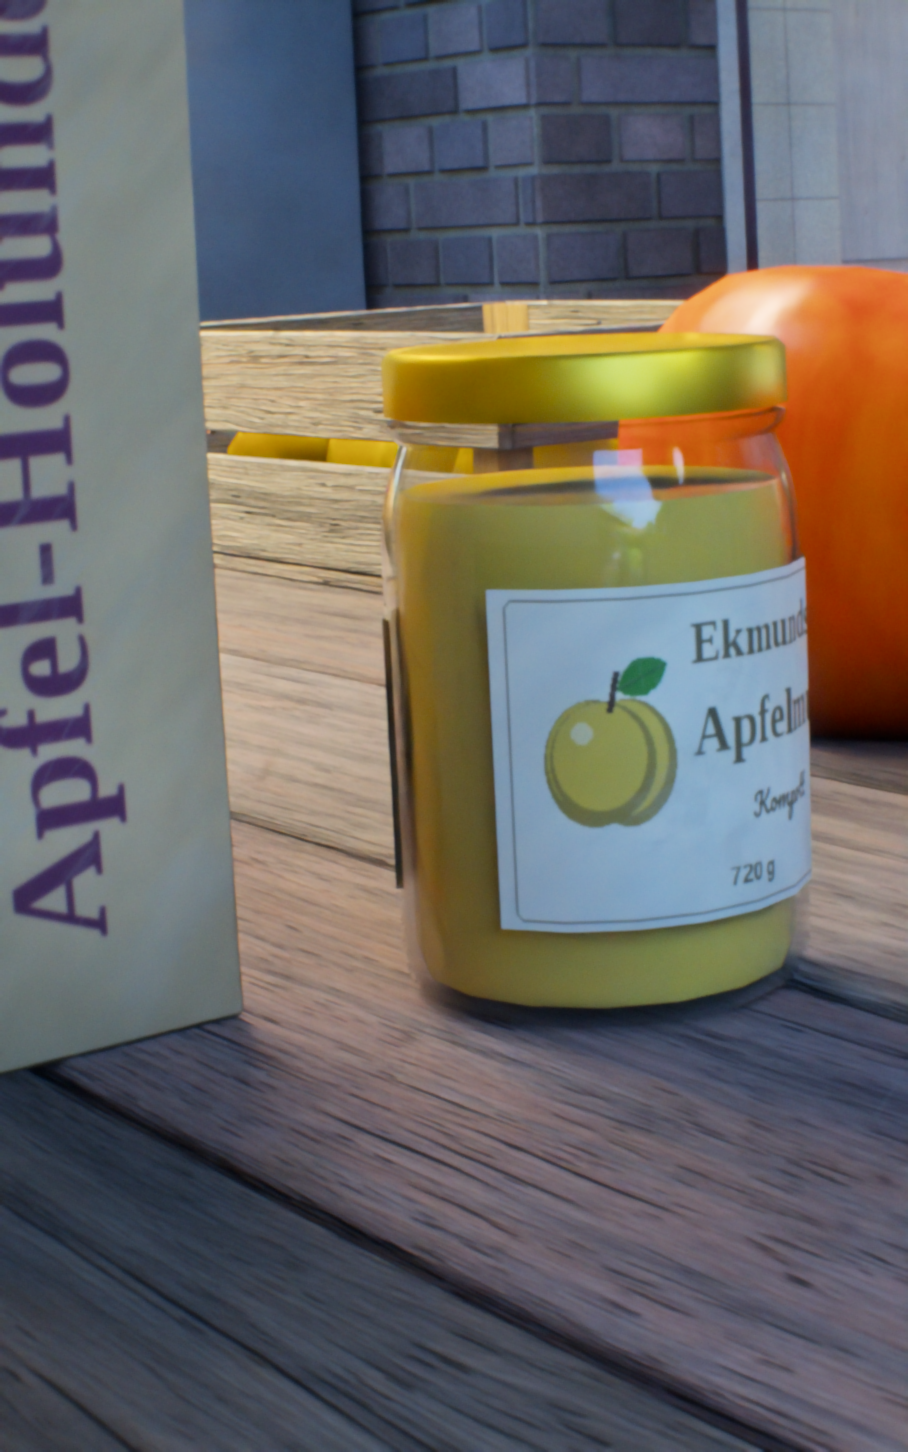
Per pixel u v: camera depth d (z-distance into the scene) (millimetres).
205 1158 474
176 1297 402
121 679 519
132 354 511
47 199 495
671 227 3512
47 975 517
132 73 503
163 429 518
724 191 3550
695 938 526
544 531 509
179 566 524
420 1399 362
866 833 682
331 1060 517
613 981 524
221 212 3535
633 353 501
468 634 521
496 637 512
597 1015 538
